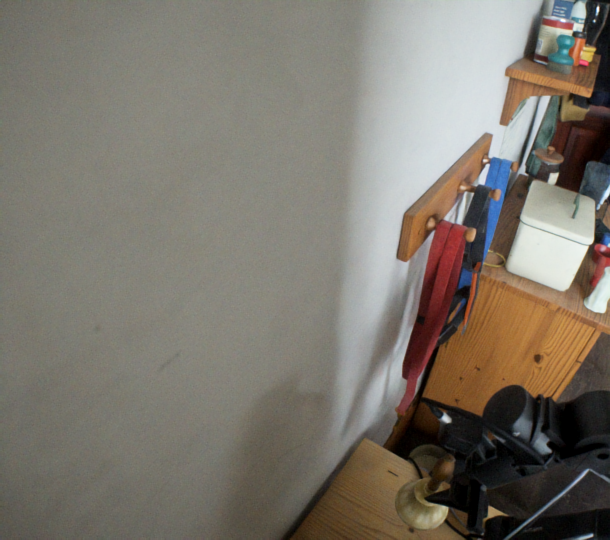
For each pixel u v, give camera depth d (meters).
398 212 0.553
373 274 0.563
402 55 0.391
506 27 0.703
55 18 0.139
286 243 0.349
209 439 0.367
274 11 0.232
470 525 0.442
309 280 0.410
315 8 0.260
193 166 0.233
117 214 0.203
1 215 0.153
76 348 0.211
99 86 0.167
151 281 0.240
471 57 0.581
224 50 0.215
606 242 1.123
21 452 0.200
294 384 0.483
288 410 0.500
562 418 0.424
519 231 1.003
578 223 0.951
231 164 0.258
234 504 0.479
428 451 1.493
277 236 0.333
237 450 0.425
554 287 1.016
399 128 0.452
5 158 0.146
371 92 0.368
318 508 0.789
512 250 1.041
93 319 0.214
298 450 0.599
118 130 0.184
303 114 0.298
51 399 0.207
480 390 1.297
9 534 0.208
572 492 1.355
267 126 0.271
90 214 0.190
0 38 0.126
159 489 0.329
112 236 0.205
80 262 0.195
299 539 0.740
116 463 0.271
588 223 0.953
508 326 1.115
